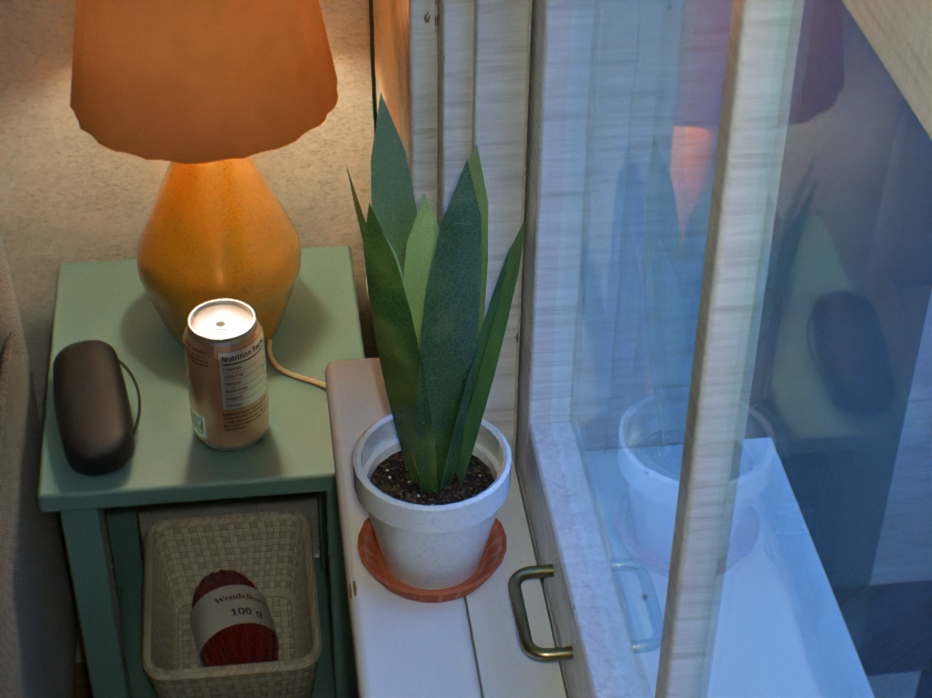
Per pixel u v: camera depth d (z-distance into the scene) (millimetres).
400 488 1137
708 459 751
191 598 1929
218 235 1540
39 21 1617
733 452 718
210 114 1409
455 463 1121
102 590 1568
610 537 1003
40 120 1678
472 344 1039
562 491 1141
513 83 1076
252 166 1555
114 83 1411
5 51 1630
